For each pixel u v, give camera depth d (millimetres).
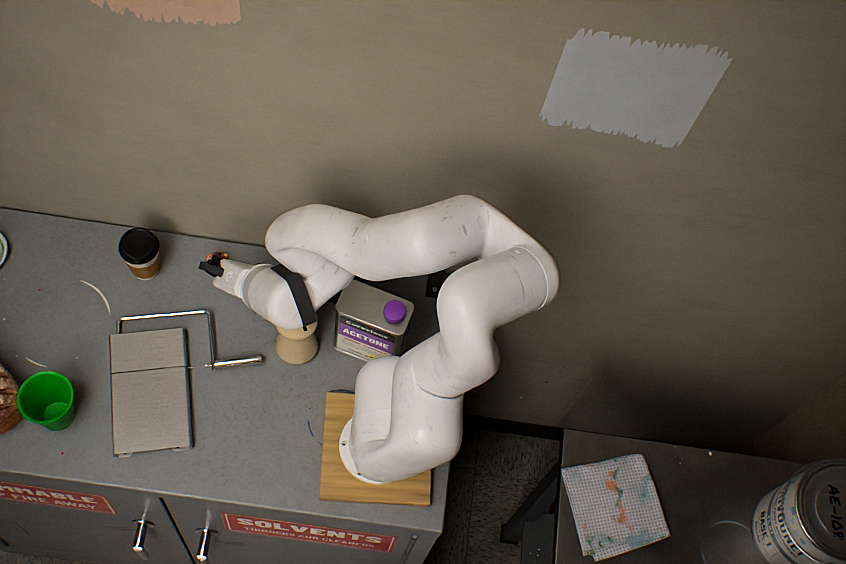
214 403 1830
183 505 1834
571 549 1906
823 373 2197
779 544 1856
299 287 1561
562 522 1924
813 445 2282
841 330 2002
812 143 1474
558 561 1895
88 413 1802
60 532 2216
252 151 1669
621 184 1628
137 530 1997
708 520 1951
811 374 2209
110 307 1882
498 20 1318
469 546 2665
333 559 2127
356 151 1633
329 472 1781
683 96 1412
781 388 2298
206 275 1924
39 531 2235
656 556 1915
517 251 1357
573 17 1297
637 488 1951
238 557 2235
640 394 2431
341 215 1496
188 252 1939
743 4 1241
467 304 1278
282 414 1833
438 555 2649
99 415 1802
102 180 1813
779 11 1245
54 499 1915
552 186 1657
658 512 1932
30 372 1821
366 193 1746
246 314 1901
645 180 1610
